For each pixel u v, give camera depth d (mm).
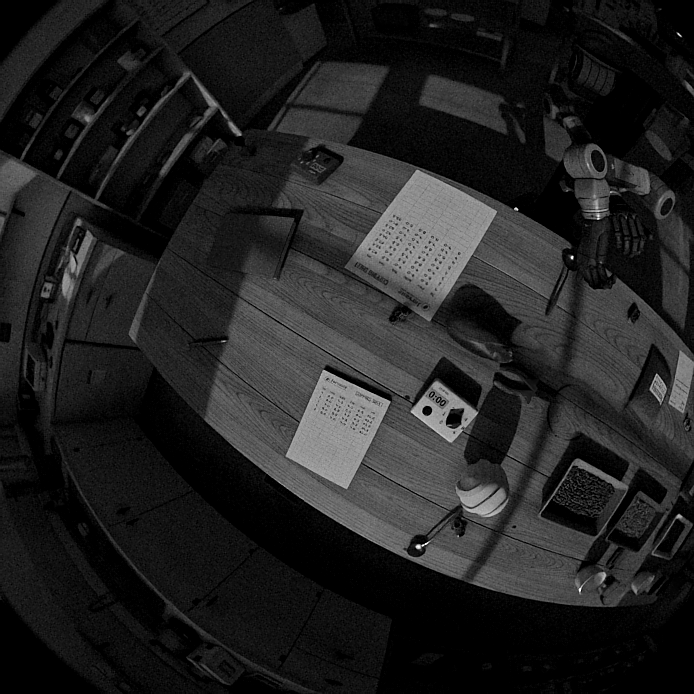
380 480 511
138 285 1379
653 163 1106
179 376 648
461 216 541
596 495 382
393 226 569
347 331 564
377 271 565
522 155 1411
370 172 601
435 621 1126
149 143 1299
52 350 958
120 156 983
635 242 345
